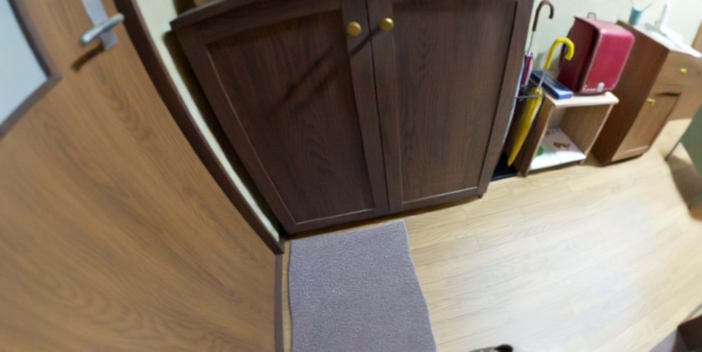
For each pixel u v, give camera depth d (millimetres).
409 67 647
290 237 1105
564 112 1346
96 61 262
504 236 1065
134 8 306
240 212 809
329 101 669
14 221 118
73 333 170
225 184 706
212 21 432
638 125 1067
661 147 1413
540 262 975
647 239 979
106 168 297
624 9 901
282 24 492
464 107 779
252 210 827
